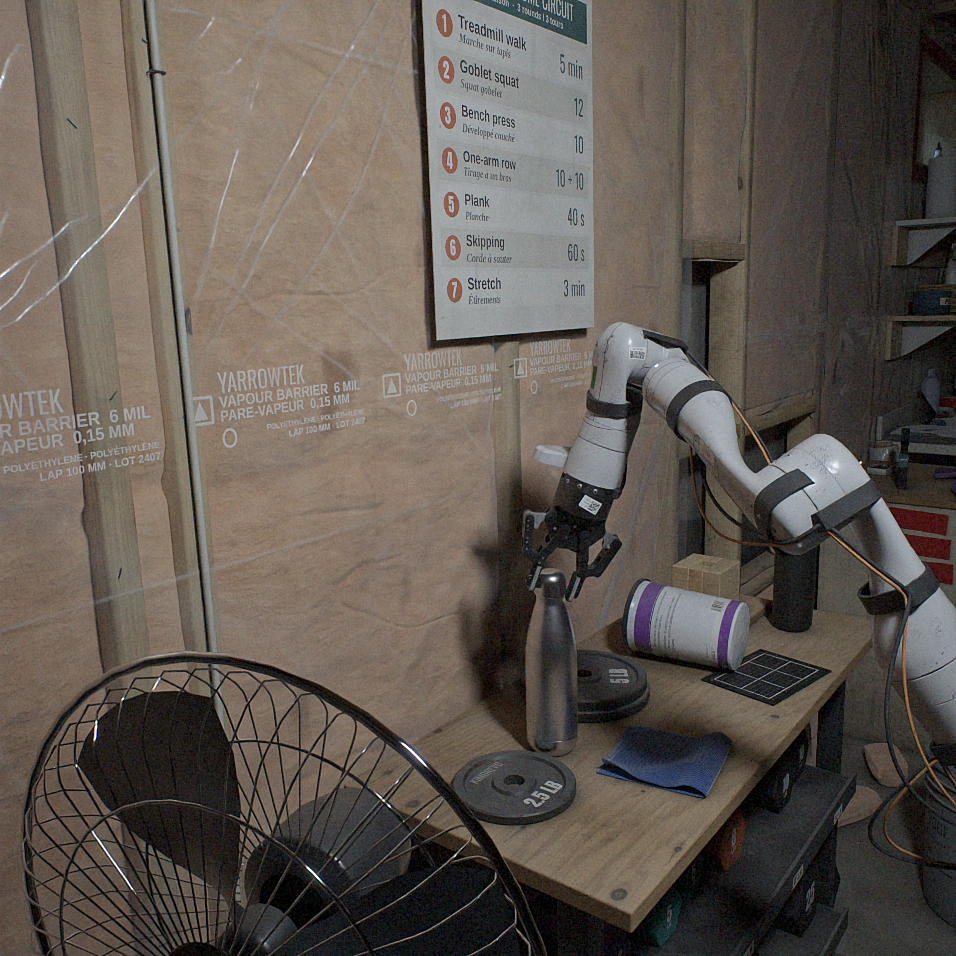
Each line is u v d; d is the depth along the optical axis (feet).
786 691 4.561
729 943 4.213
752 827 5.120
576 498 3.670
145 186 2.957
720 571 5.479
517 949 1.646
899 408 11.265
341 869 1.969
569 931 3.202
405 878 1.750
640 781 3.768
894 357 10.800
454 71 3.973
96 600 3.058
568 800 3.588
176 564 3.255
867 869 7.102
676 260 6.068
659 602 4.887
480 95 4.132
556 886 3.158
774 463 2.865
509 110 4.316
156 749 1.867
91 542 3.007
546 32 4.494
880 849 3.042
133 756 1.927
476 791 3.681
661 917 4.159
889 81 9.692
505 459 4.749
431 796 3.712
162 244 3.010
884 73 9.701
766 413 7.832
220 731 1.720
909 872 7.049
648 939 4.211
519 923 4.187
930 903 6.626
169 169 2.967
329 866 1.972
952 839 6.316
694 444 3.169
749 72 6.731
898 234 10.368
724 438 3.059
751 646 5.176
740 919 4.372
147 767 1.731
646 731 4.172
